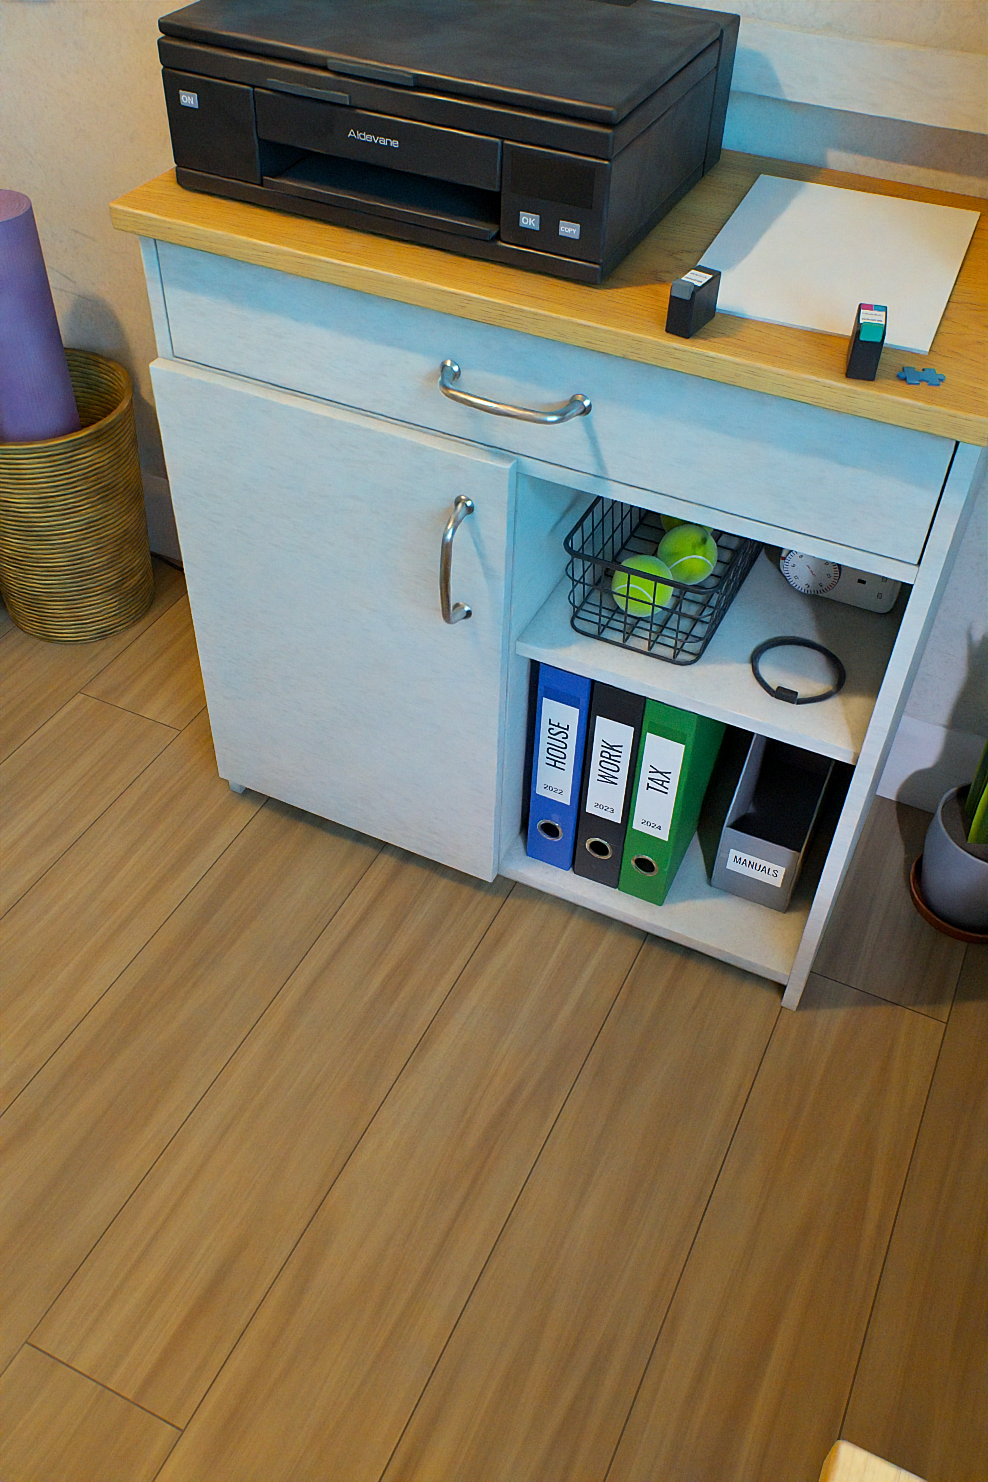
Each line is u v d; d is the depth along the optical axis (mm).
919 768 1736
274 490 1343
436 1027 1506
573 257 1085
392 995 1536
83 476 1777
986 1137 1427
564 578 1452
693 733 1366
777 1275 1310
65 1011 1508
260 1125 1411
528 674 1454
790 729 1286
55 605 1913
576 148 1026
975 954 1604
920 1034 1519
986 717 1661
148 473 2062
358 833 1717
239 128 1147
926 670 1656
